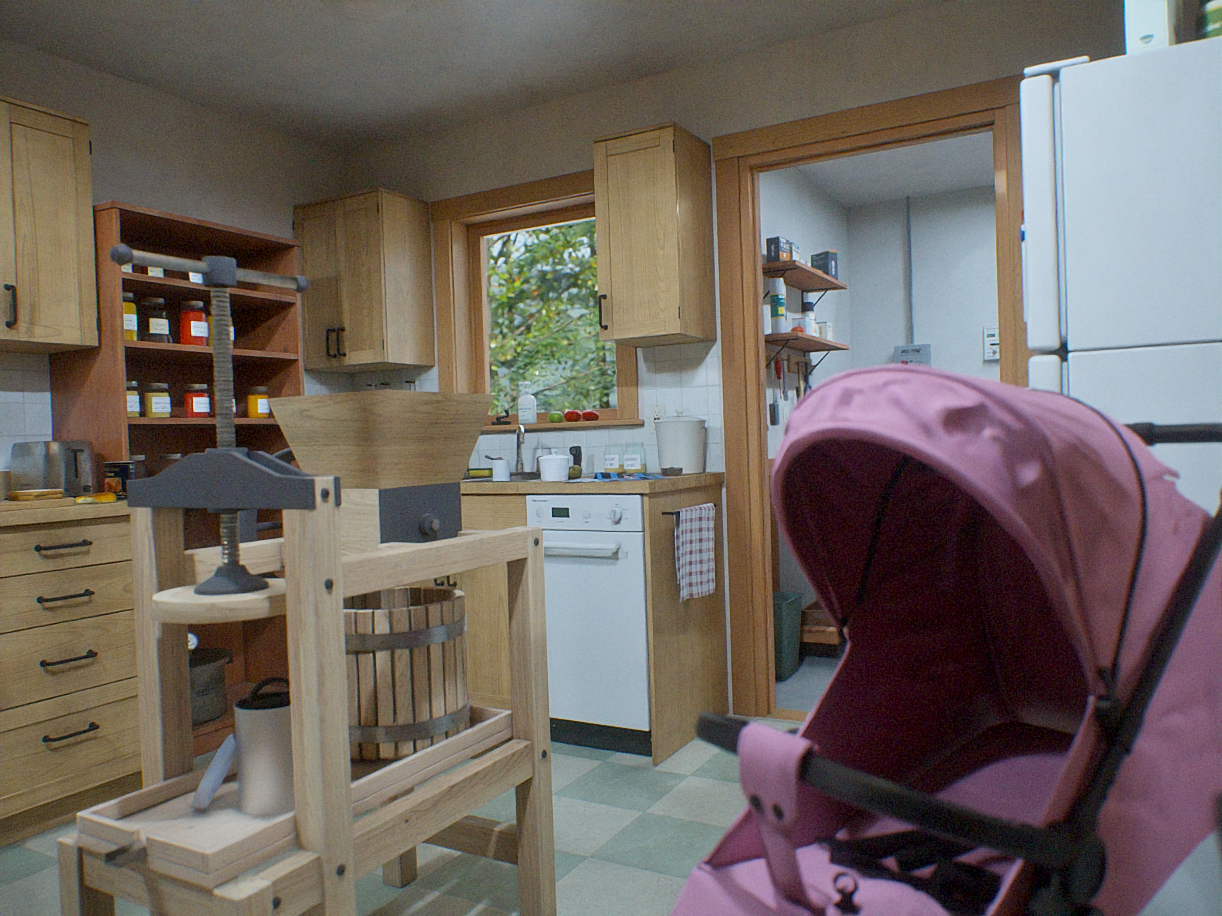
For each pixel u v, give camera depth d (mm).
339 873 1452
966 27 2955
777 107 3274
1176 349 1499
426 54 3247
